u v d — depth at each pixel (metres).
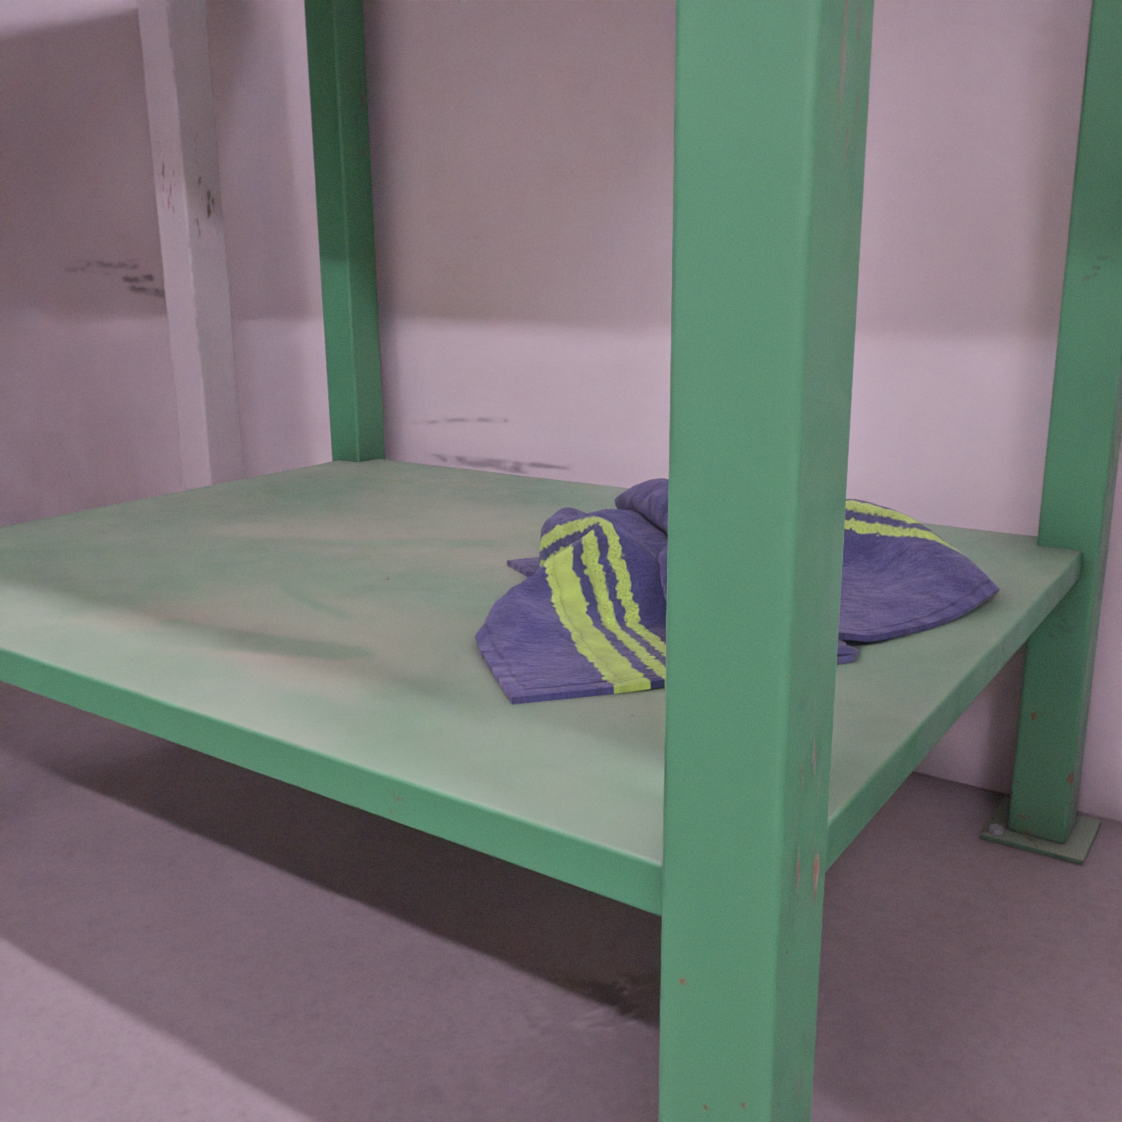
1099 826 0.828
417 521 0.854
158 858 0.800
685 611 0.324
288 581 0.693
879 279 0.856
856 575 0.680
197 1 1.039
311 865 0.789
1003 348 0.816
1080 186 0.703
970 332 0.826
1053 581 0.680
